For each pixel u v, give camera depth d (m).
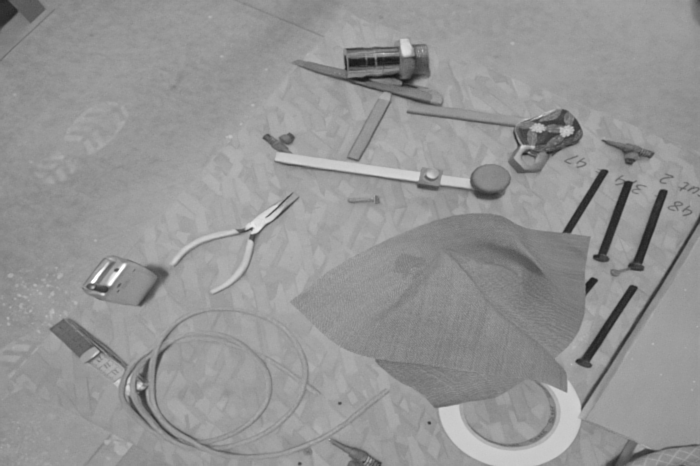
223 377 0.552
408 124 0.623
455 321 0.528
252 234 0.582
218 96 1.538
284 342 0.560
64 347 0.560
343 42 0.651
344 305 0.568
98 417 0.543
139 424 0.541
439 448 0.534
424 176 0.580
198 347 0.559
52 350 0.560
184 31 1.592
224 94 1.539
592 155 0.612
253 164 0.611
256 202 0.600
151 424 0.533
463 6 1.609
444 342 0.533
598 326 0.563
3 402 1.327
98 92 1.542
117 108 1.529
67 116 1.524
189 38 1.586
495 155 0.613
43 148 1.499
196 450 0.530
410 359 0.539
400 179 0.592
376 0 1.616
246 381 0.550
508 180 0.556
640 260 0.571
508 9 1.606
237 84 1.547
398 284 0.574
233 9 1.610
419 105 0.621
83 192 1.466
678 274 0.542
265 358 0.551
